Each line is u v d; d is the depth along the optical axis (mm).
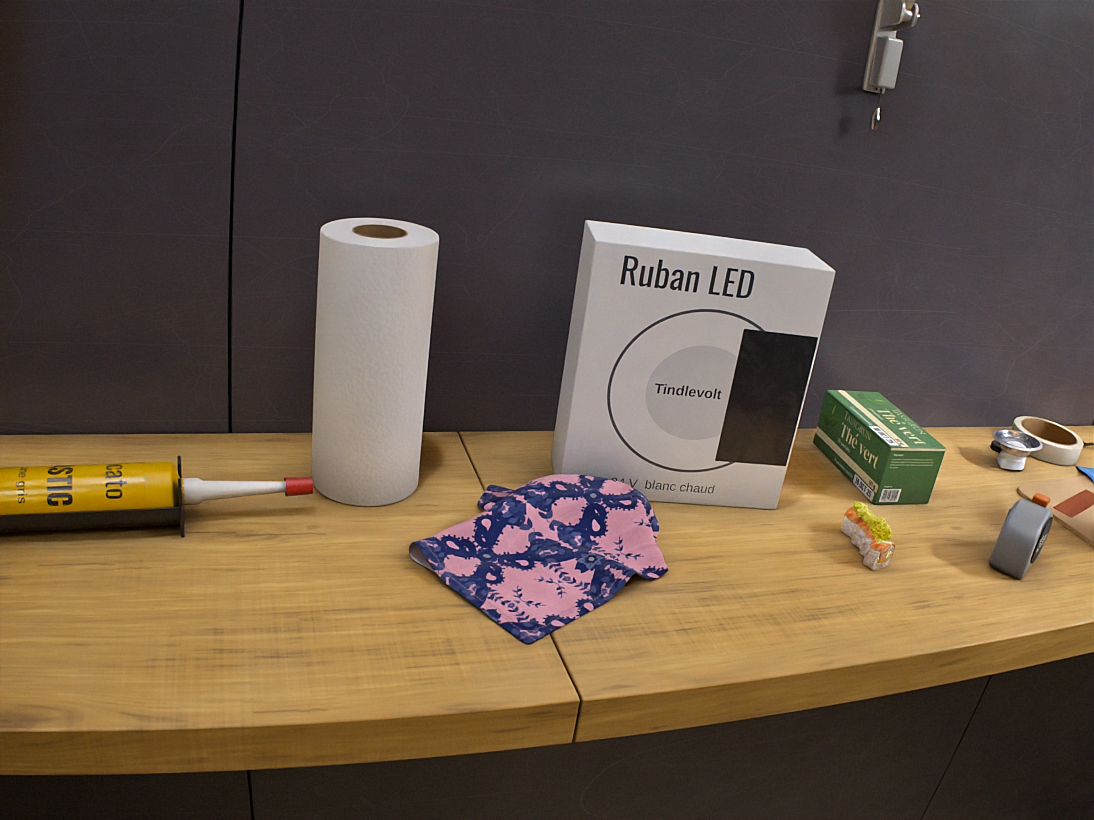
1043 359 1142
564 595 702
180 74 721
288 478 740
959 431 1126
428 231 750
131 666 559
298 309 841
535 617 672
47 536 670
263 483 732
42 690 522
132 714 521
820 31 862
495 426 953
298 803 1106
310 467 831
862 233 978
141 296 792
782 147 907
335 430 756
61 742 500
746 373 810
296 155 780
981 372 1117
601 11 798
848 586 764
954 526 887
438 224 845
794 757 1346
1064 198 1039
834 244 974
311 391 879
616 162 866
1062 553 861
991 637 714
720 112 873
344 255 695
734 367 807
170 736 520
